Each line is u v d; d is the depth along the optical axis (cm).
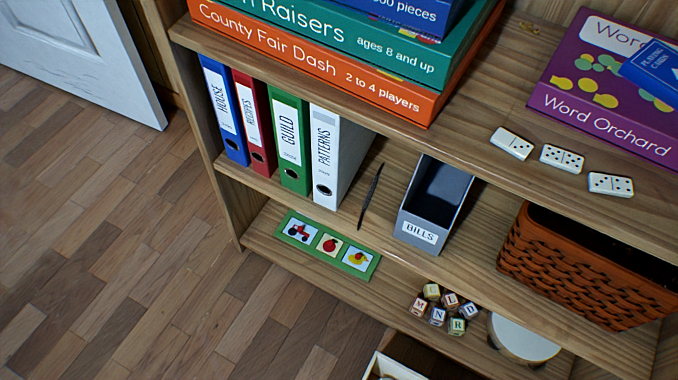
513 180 58.1
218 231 140.5
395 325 119.0
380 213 94.2
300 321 127.2
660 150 57.4
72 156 153.6
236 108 85.0
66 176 149.6
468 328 118.8
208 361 121.6
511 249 79.2
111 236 139.2
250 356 122.4
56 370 120.0
